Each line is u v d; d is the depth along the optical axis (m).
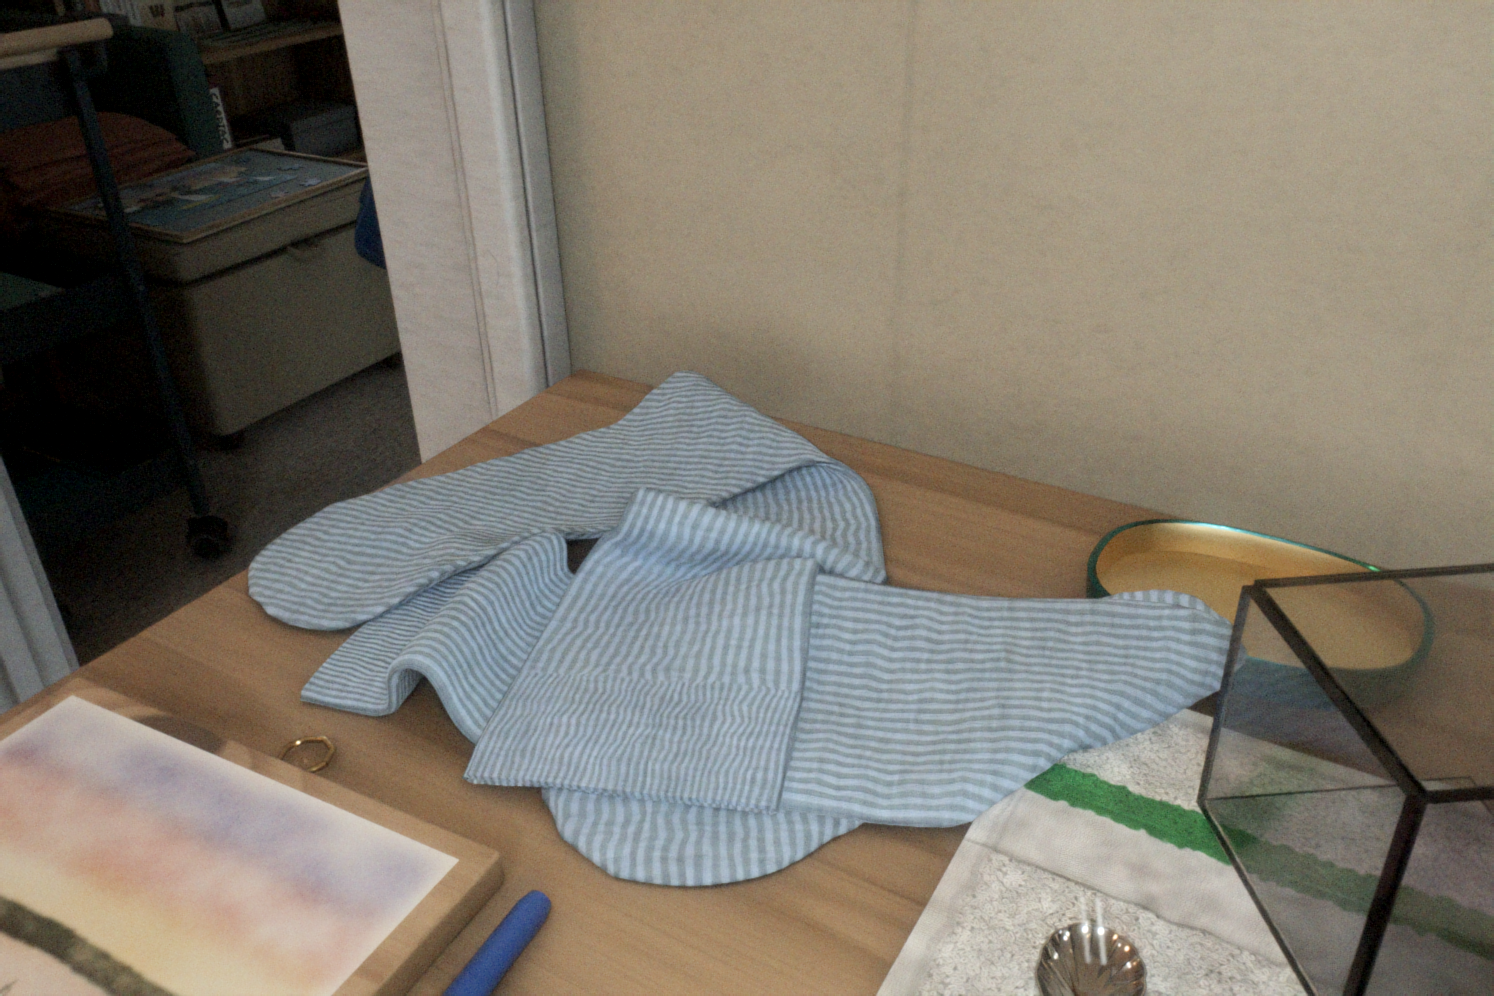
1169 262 0.479
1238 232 0.461
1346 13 0.413
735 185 0.565
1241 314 0.474
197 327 2.108
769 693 0.384
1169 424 0.508
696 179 0.575
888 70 0.503
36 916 0.319
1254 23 0.428
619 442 0.550
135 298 1.764
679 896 0.334
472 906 0.327
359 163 2.406
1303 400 0.476
